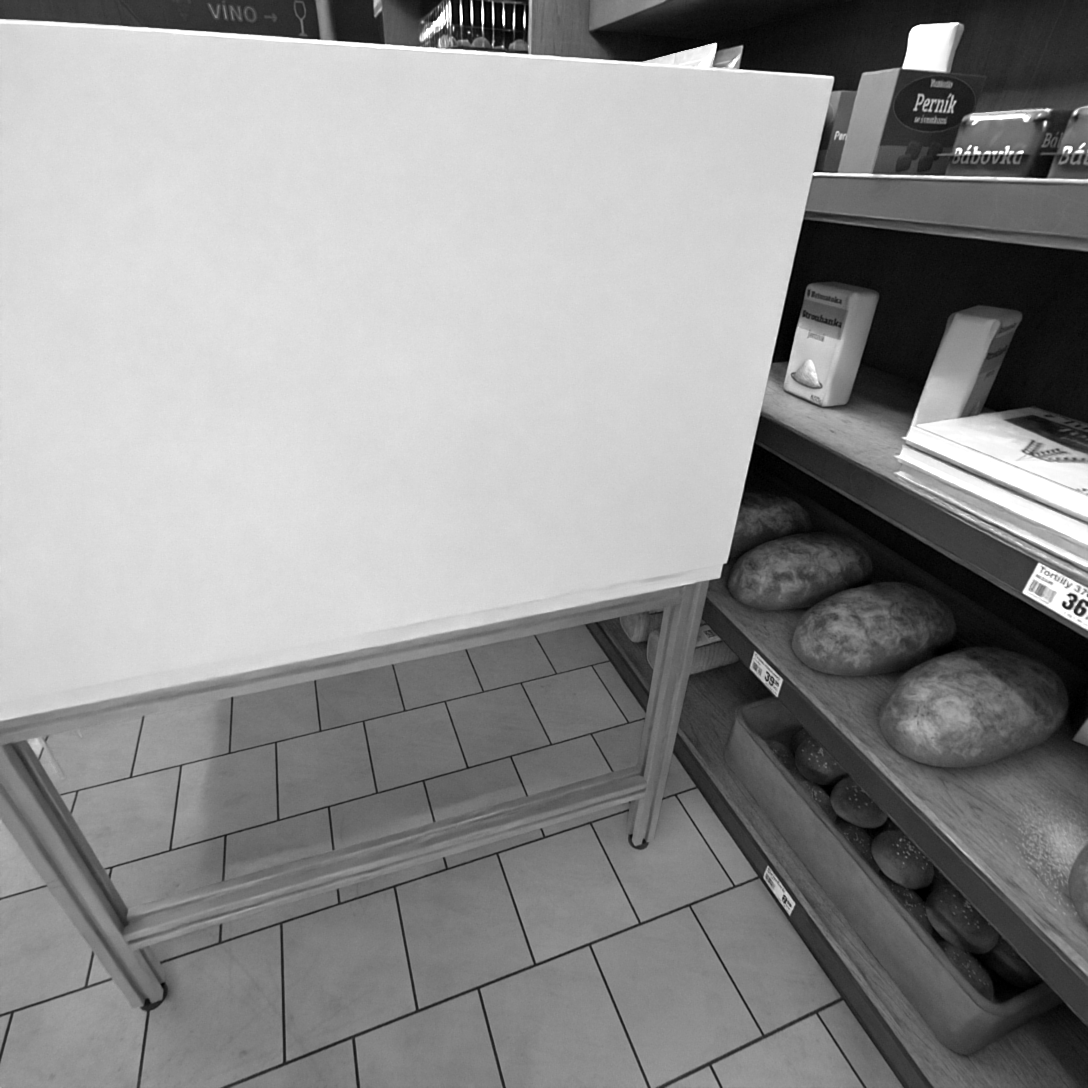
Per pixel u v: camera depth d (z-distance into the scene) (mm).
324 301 549
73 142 443
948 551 716
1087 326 928
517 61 504
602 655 1761
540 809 1091
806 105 596
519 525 739
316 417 598
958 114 767
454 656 1749
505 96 514
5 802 723
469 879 1205
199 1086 930
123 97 440
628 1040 986
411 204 532
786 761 1222
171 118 454
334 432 612
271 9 5076
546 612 832
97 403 532
